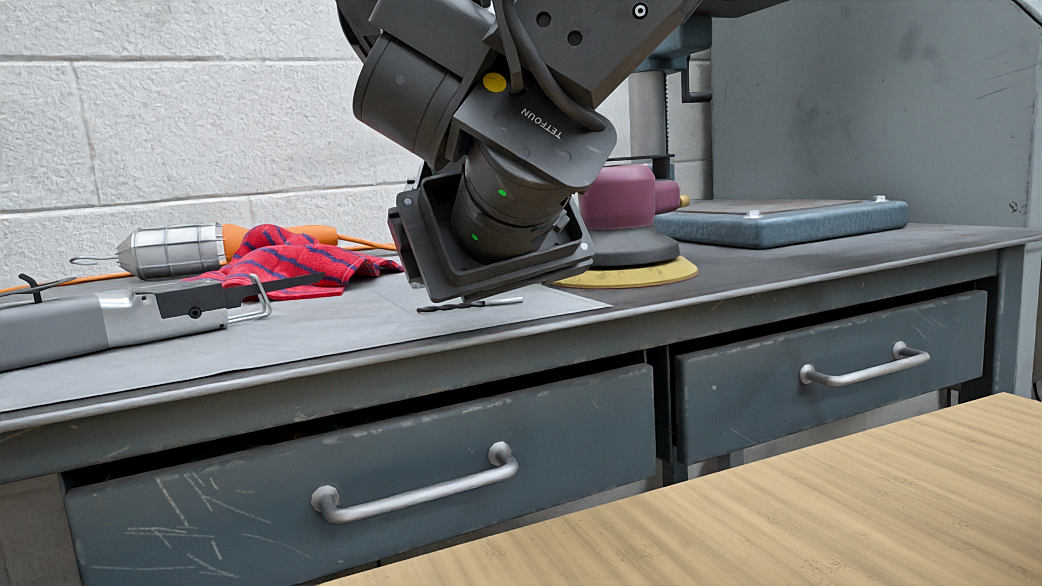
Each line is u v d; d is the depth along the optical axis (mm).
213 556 425
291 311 574
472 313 511
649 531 409
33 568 975
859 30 1003
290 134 1038
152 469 631
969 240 699
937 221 936
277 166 1037
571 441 528
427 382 469
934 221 940
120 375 406
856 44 1011
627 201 595
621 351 535
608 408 538
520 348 497
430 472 480
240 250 688
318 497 445
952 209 915
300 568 450
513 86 282
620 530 413
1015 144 832
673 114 1331
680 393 574
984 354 758
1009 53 824
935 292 787
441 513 489
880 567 358
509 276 384
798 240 758
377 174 1102
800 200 918
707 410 583
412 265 400
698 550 386
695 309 561
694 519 419
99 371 419
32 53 888
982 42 850
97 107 928
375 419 712
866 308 856
